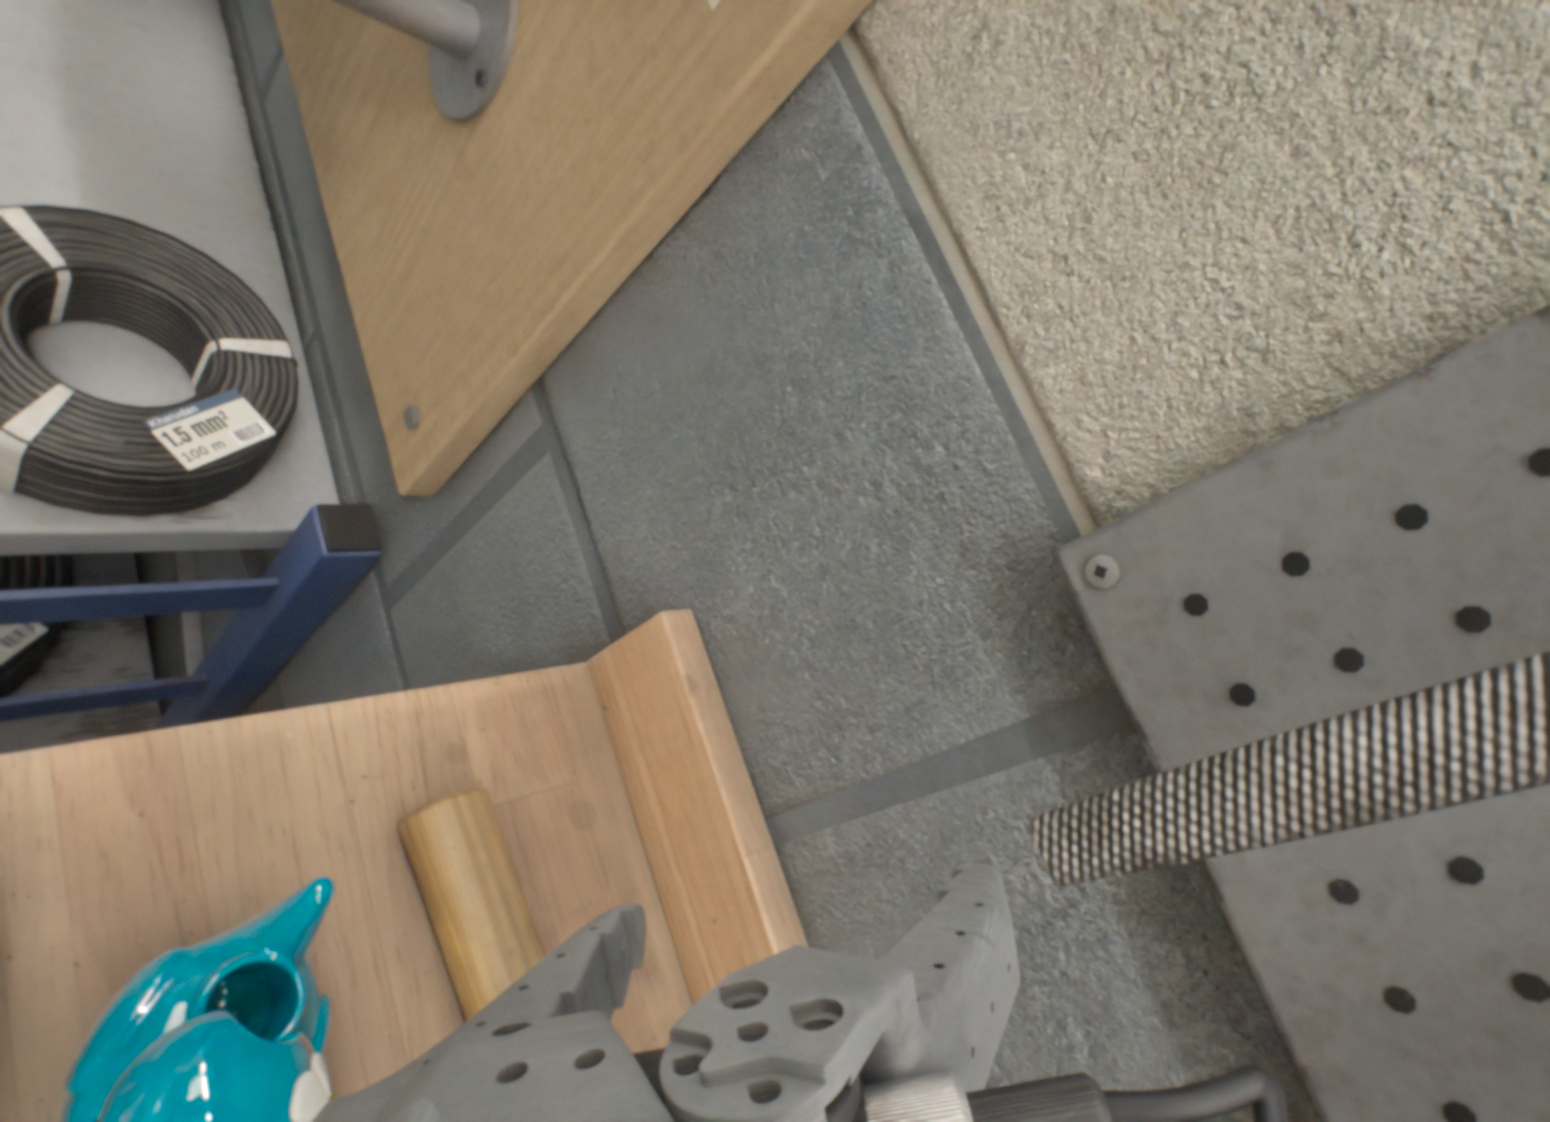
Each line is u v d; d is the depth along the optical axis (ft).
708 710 1.117
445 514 1.661
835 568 1.025
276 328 1.830
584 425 1.344
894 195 0.954
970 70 0.881
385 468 1.827
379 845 0.950
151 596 1.731
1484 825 0.593
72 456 1.455
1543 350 0.563
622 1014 1.058
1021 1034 0.889
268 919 0.724
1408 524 0.614
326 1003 0.757
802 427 1.050
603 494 1.319
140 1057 0.585
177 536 1.692
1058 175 0.824
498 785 1.078
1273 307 0.709
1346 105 0.670
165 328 1.757
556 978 0.437
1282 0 0.696
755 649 1.118
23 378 1.453
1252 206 0.716
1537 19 0.596
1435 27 0.632
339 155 1.719
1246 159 0.718
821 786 1.054
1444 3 0.629
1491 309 0.618
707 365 1.156
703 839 1.099
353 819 0.943
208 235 2.005
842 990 0.301
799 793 1.078
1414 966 0.623
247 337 1.772
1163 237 0.763
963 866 0.504
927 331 0.929
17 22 1.909
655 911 1.154
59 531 1.540
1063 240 0.823
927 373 0.931
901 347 0.951
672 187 1.098
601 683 1.230
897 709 0.975
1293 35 0.692
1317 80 0.682
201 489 1.648
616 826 1.170
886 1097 0.300
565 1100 0.263
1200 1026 0.771
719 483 1.150
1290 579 0.665
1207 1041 0.768
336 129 1.723
